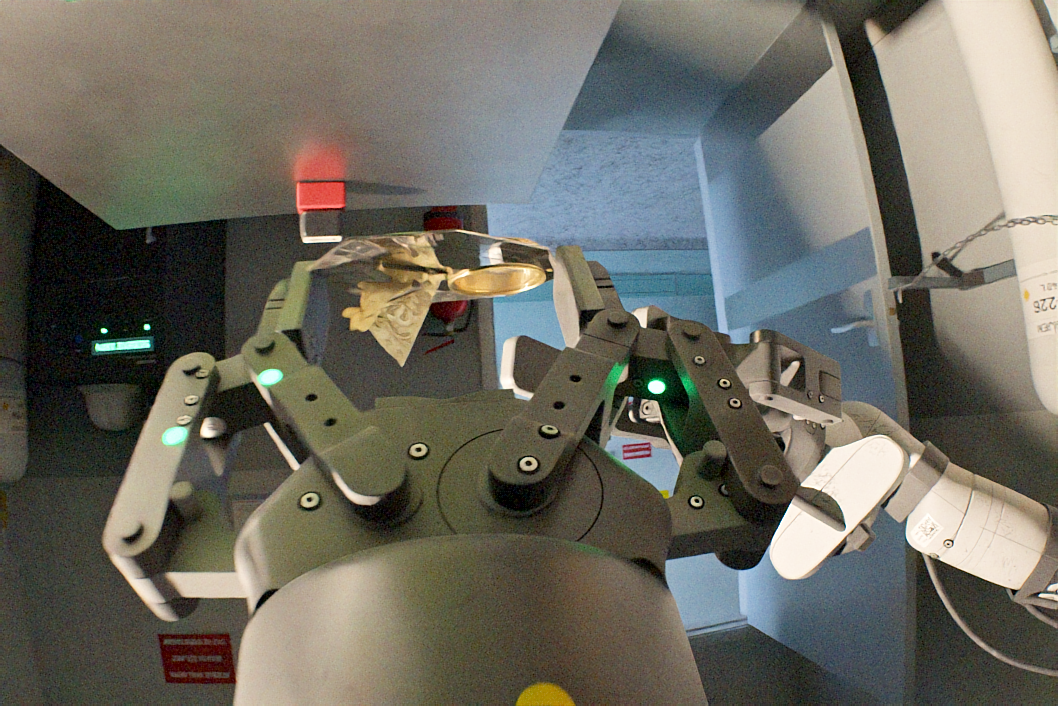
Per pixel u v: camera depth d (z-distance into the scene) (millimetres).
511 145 679
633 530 110
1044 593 364
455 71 517
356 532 107
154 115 504
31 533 1932
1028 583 354
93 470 2012
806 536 303
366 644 67
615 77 2128
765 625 2226
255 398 146
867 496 286
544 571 76
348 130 602
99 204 672
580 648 69
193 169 632
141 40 393
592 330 154
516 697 62
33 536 1932
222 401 141
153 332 1566
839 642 1730
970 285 1433
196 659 2003
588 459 123
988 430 1445
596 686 66
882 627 1523
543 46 489
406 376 2259
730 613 3973
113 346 1540
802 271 1894
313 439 116
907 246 1726
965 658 1479
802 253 1886
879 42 1699
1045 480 1247
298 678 66
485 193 820
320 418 120
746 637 2359
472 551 76
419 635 67
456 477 118
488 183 786
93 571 1968
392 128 610
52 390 2010
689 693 75
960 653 1502
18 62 368
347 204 806
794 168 1874
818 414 236
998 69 1045
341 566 76
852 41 1820
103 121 492
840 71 1574
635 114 2425
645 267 4127
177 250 1670
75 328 1523
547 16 447
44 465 1974
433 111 585
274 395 126
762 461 122
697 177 3151
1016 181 1055
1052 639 1174
